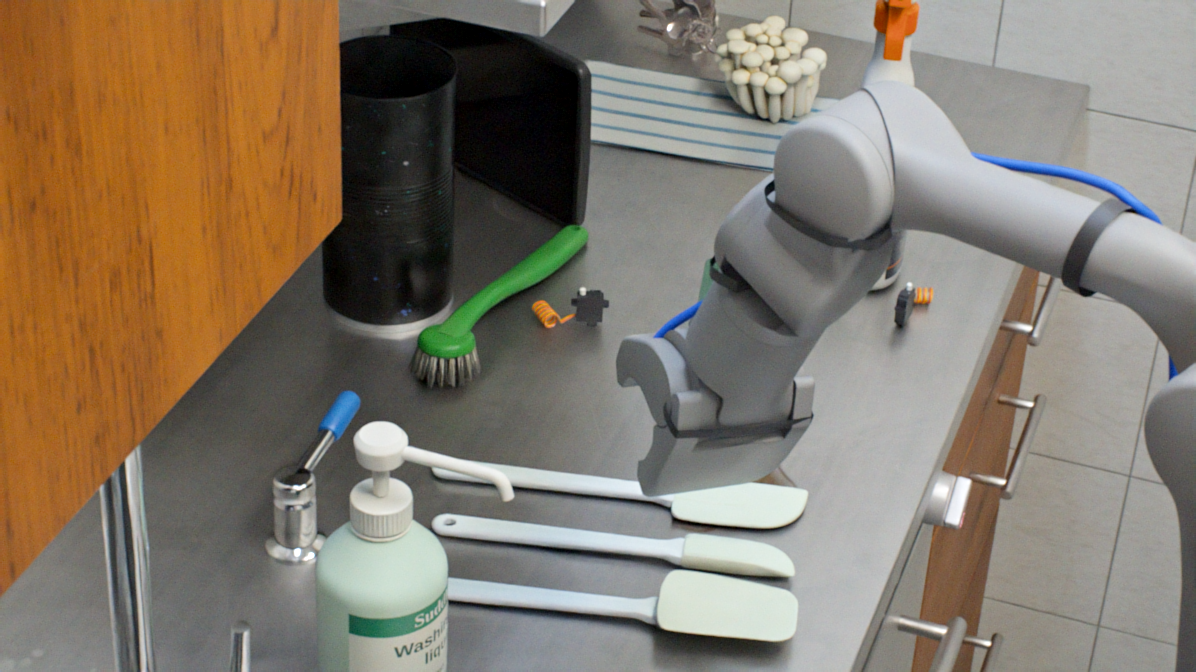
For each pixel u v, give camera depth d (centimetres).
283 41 93.3
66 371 82.3
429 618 140.0
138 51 82.0
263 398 171.3
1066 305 232.3
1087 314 232.0
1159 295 107.9
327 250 178.2
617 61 218.4
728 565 156.6
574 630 151.8
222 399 171.0
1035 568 249.7
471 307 175.5
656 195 198.3
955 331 183.2
